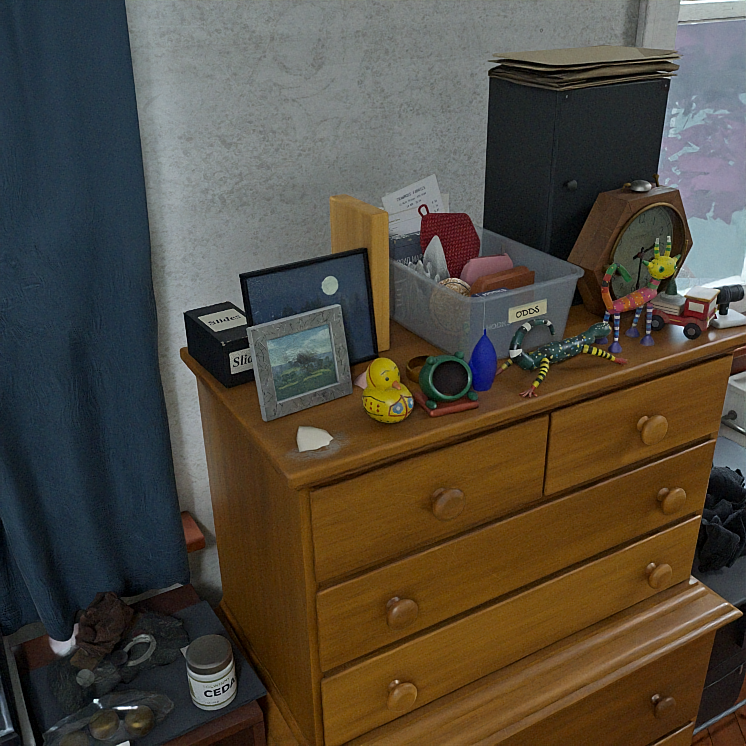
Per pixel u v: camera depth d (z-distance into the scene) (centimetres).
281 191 144.9
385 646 121.0
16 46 112.2
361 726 123.9
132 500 142.8
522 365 115.6
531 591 131.9
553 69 121.3
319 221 150.8
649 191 130.5
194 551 165.5
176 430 152.9
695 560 172.0
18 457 129.1
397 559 115.7
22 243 120.7
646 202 128.3
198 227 140.0
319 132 144.1
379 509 108.5
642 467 134.0
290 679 125.7
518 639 135.1
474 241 138.8
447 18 147.7
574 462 124.6
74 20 113.0
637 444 130.6
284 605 119.2
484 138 161.5
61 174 118.9
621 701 147.4
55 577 136.5
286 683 128.3
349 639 115.3
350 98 144.5
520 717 132.0
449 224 135.2
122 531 144.1
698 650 154.3
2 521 127.4
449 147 158.3
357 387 116.4
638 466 135.3
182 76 129.3
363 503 106.7
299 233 149.8
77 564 139.3
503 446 115.5
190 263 141.8
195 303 145.1
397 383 104.5
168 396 149.5
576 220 133.6
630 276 124.0
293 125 141.3
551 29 159.4
